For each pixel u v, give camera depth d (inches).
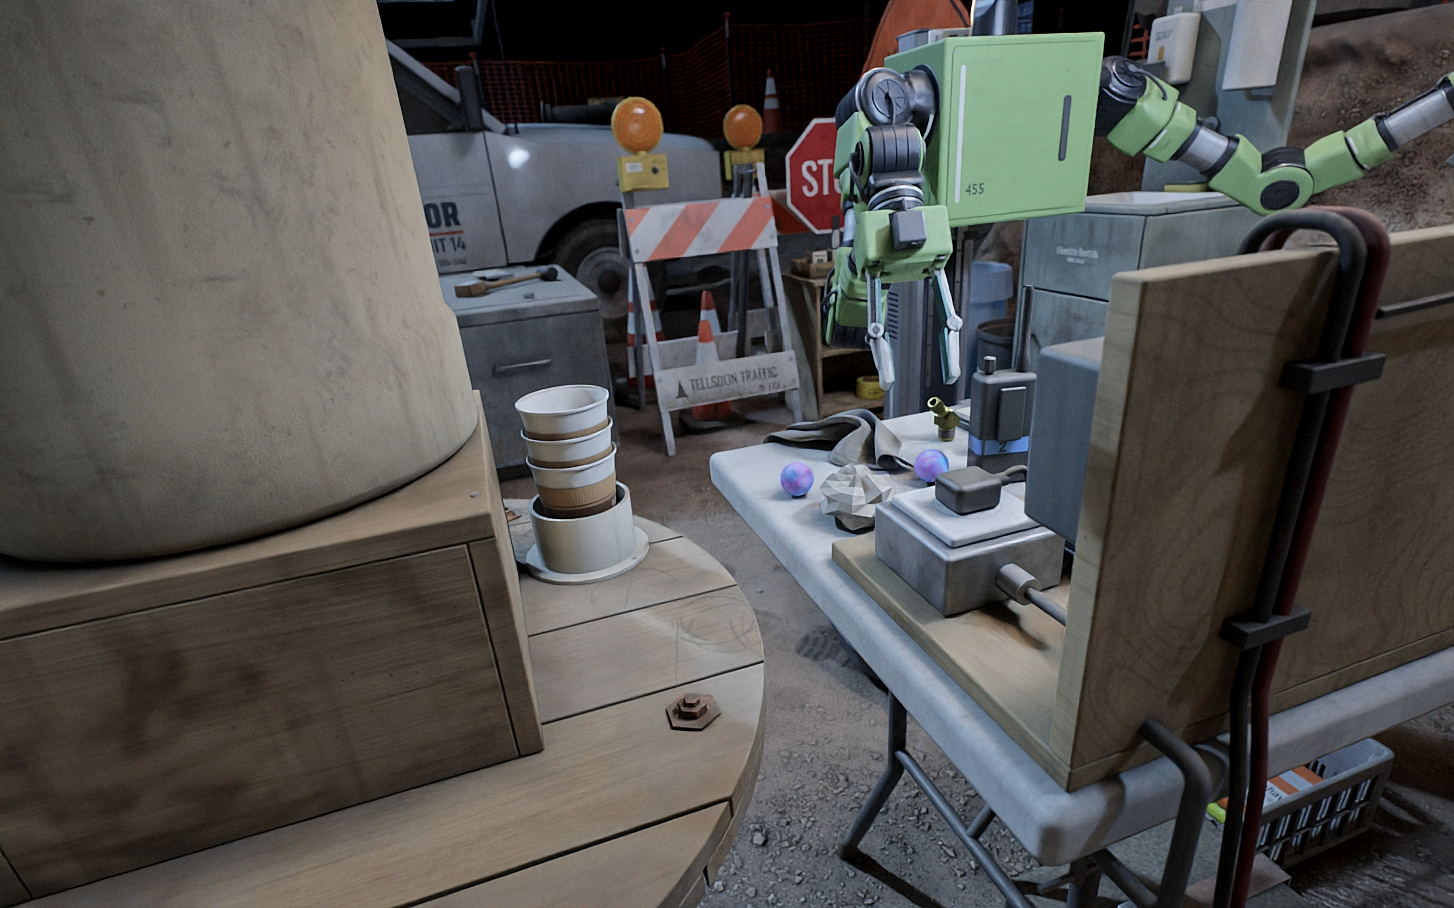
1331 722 17.48
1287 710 17.48
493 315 98.99
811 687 63.05
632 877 16.41
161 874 17.40
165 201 14.09
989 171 45.88
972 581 20.48
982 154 45.33
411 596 17.36
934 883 45.42
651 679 22.74
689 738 20.27
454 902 16.16
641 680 22.73
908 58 45.97
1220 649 15.61
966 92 43.59
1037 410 15.24
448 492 18.48
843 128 44.97
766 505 30.04
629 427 130.95
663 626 25.34
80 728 15.95
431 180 168.73
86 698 15.77
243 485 16.03
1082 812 15.47
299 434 16.43
